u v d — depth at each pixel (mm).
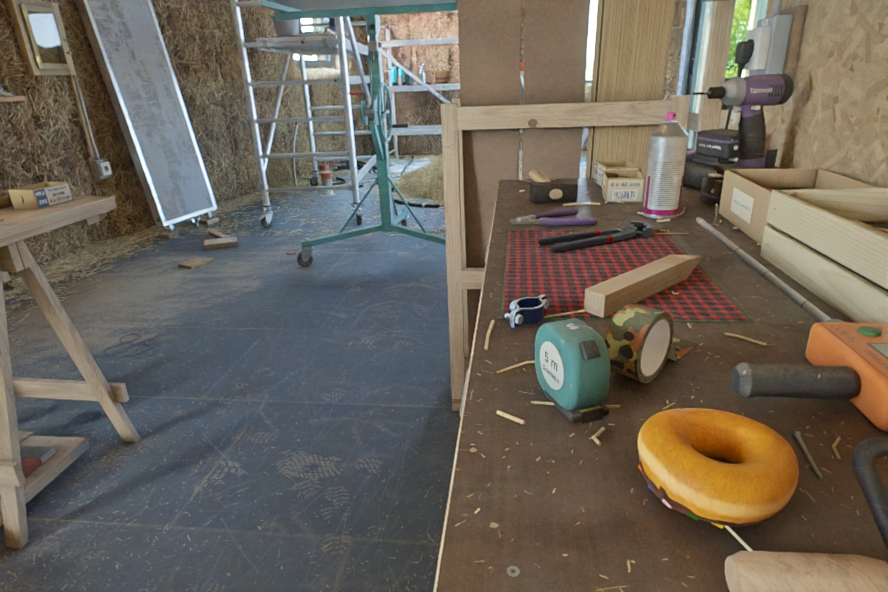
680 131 1014
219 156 5073
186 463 1688
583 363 441
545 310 674
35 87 3424
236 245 3911
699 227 998
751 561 294
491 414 474
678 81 7083
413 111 7698
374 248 3750
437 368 2176
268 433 1815
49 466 1579
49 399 2070
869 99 941
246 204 5244
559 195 1216
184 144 4356
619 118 1489
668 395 491
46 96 3477
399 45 6754
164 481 1615
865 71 953
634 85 1479
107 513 1503
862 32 964
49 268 3543
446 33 7252
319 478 1600
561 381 460
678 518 358
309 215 4747
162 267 3529
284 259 3593
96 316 2808
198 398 2036
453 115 1538
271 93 5685
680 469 344
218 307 2859
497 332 624
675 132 1011
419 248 3711
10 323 2765
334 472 1622
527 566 327
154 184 4071
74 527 1461
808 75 1137
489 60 1493
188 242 4070
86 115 3763
